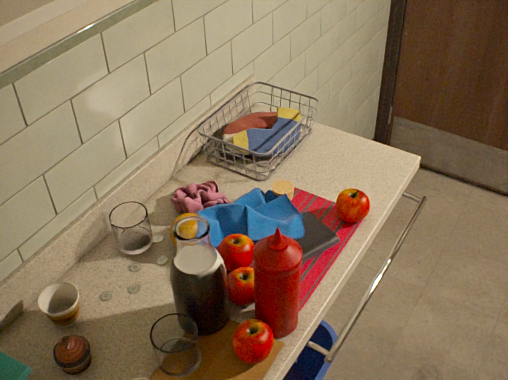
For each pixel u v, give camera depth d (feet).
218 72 4.531
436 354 6.484
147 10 3.549
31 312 3.434
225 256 3.534
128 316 3.408
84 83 3.302
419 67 8.074
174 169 4.388
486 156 8.315
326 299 3.479
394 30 7.886
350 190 3.919
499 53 7.293
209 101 4.570
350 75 7.240
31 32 2.857
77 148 3.452
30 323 3.371
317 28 5.873
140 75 3.719
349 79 7.258
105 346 3.245
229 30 4.452
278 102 5.681
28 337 3.293
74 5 2.067
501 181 8.419
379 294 7.188
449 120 8.315
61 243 3.541
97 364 3.153
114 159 3.790
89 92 3.365
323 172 4.410
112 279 3.632
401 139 8.993
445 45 7.652
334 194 4.213
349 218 3.891
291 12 5.248
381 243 7.865
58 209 3.477
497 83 7.556
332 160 4.522
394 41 7.989
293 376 6.316
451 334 6.687
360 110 8.101
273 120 4.687
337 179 4.343
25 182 3.164
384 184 4.288
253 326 3.080
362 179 4.338
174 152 4.307
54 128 3.220
